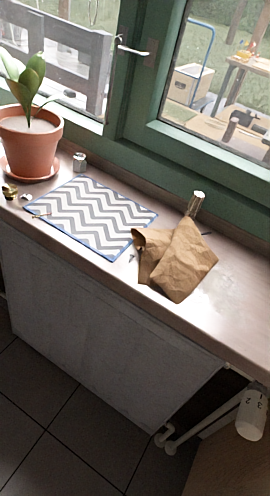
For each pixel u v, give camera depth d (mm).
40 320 819
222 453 722
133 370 696
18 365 1043
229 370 669
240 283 527
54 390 1011
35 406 964
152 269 497
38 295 739
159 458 934
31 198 570
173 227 600
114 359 716
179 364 582
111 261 496
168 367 609
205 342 448
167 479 899
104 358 753
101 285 571
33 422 931
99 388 871
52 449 892
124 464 903
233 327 455
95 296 613
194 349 531
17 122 576
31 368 1046
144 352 625
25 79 483
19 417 932
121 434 959
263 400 514
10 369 1028
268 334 460
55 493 823
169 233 559
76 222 544
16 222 539
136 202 634
